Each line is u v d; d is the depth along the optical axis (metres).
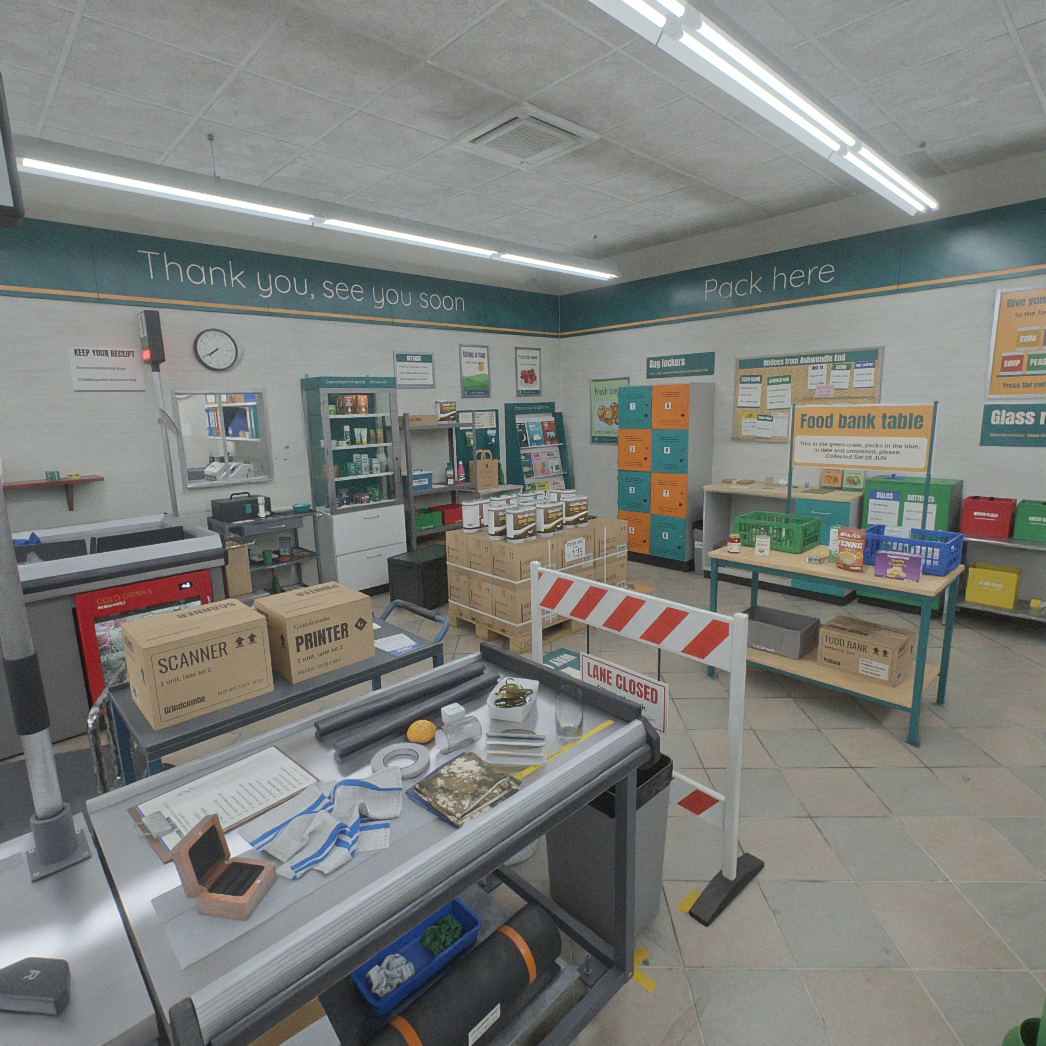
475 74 2.820
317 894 1.022
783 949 1.847
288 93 2.940
